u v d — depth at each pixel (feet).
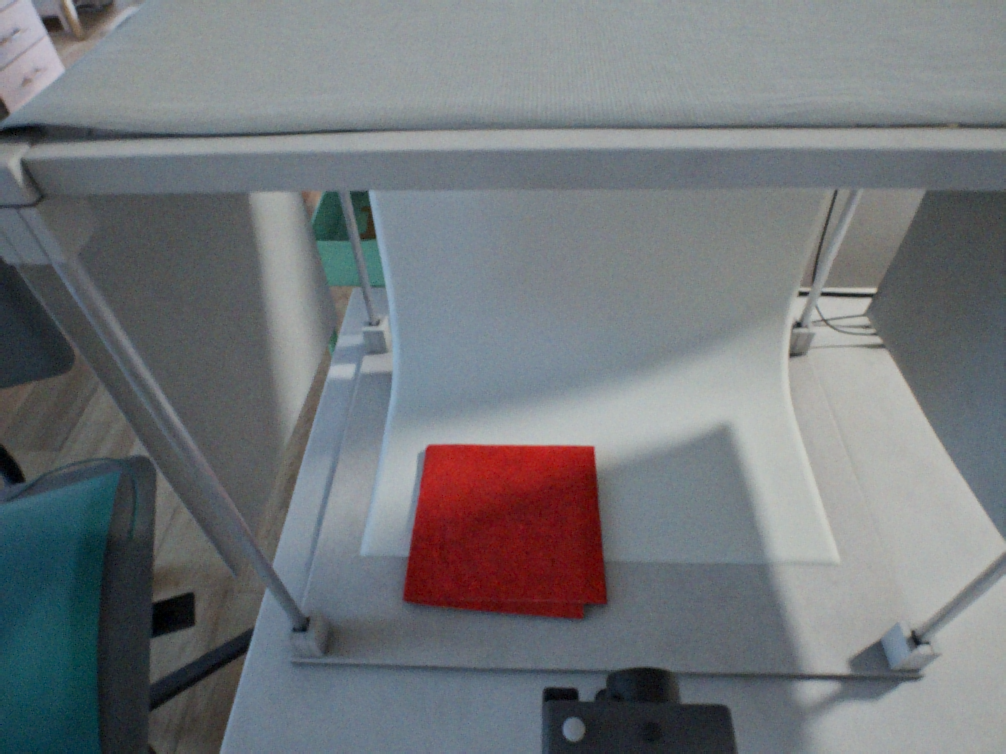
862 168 0.658
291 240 1.749
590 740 1.099
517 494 2.012
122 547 2.799
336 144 0.677
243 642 3.887
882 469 2.091
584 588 1.804
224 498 1.221
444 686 1.691
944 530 1.939
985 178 0.659
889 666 1.659
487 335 2.313
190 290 1.252
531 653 1.715
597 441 2.169
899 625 1.618
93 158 0.684
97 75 0.776
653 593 1.815
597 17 0.881
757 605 1.781
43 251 0.757
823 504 1.984
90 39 11.526
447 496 2.015
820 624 1.739
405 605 1.814
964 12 0.868
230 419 1.439
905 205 2.662
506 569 1.849
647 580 1.841
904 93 0.708
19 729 2.237
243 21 0.910
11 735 2.224
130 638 2.545
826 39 0.812
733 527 1.942
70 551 2.691
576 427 2.210
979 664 1.677
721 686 1.668
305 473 2.152
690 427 2.195
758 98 0.708
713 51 0.794
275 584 1.474
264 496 1.623
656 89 0.728
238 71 0.798
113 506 2.939
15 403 5.694
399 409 2.285
